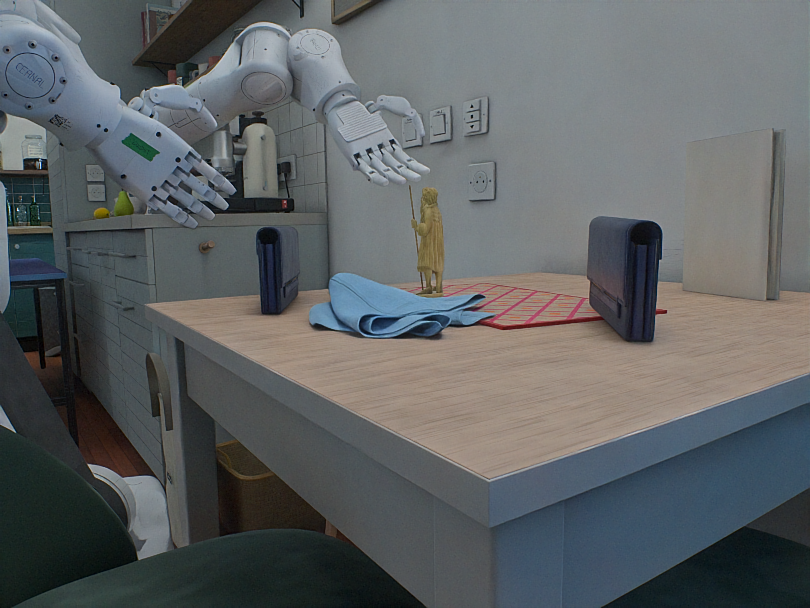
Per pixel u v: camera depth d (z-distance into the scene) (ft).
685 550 1.304
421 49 5.074
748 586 2.063
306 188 6.929
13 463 2.087
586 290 3.015
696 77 3.203
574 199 3.938
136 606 2.020
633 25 3.475
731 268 2.640
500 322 2.008
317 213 6.543
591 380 1.294
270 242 2.578
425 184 5.191
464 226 4.834
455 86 4.772
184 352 2.707
